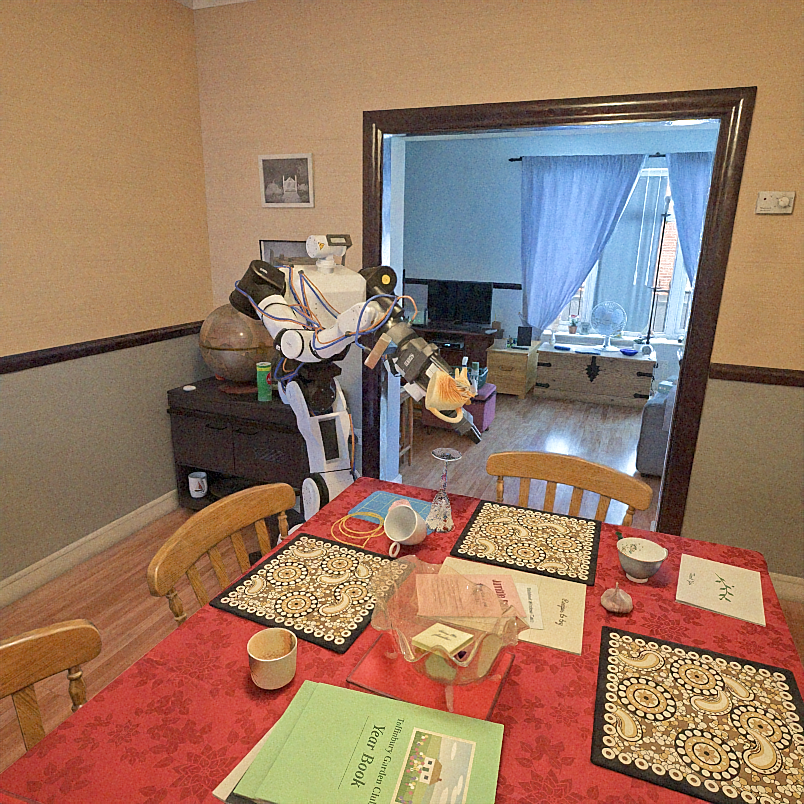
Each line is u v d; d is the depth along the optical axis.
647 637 1.082
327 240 1.759
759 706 0.927
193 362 3.155
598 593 1.219
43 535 2.446
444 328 6.195
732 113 2.117
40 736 0.929
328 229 2.862
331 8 2.589
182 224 2.956
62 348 2.408
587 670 1.001
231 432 2.836
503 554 1.354
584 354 5.253
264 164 2.882
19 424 2.289
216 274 3.186
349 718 0.868
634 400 5.191
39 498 2.408
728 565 1.332
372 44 2.560
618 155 5.265
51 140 2.267
